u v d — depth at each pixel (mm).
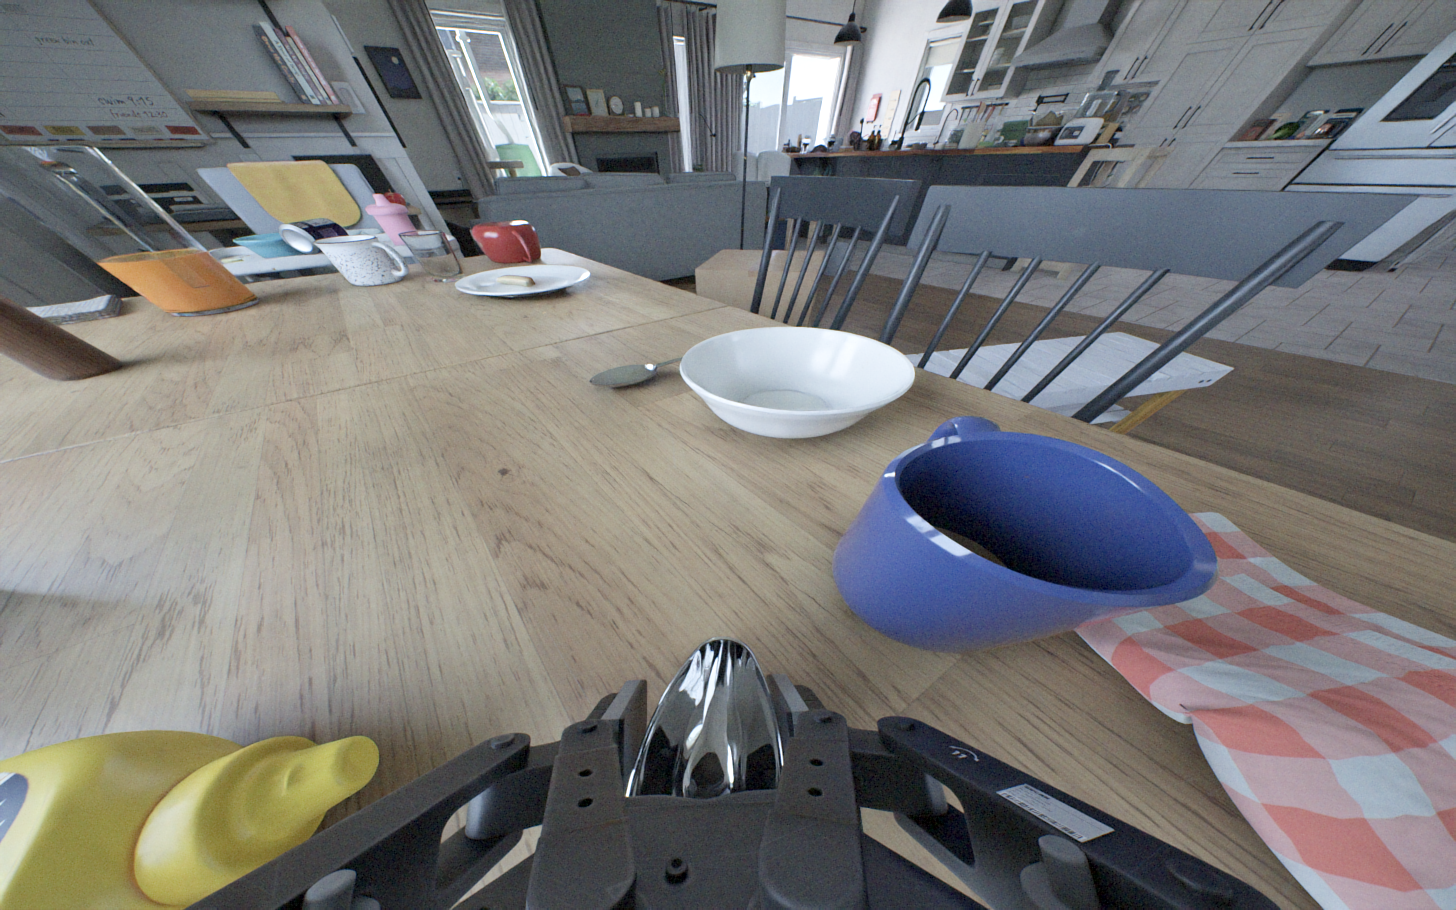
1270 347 1925
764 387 312
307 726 141
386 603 180
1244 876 107
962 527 182
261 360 410
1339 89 2927
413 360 400
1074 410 1109
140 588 189
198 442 289
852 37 3332
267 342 451
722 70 2083
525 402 326
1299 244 367
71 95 1399
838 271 811
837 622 167
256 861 94
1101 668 150
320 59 1616
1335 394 1560
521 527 215
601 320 485
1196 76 3046
